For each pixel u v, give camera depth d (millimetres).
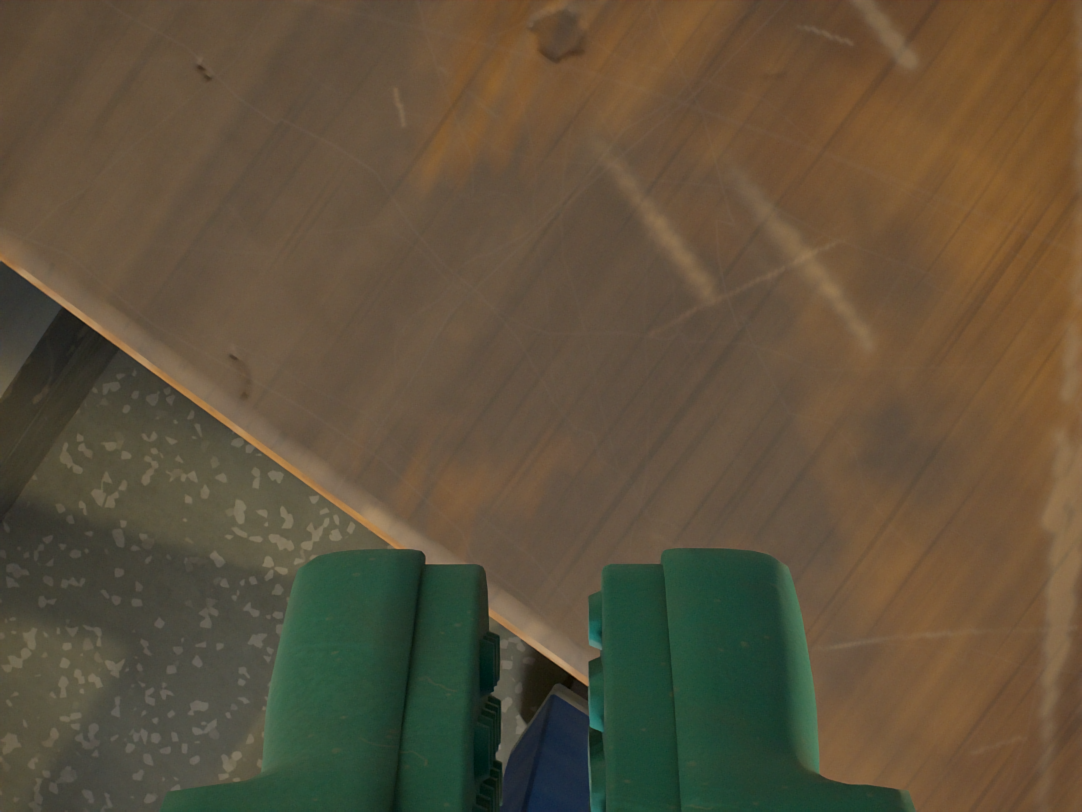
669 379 266
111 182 268
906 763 267
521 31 265
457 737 115
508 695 1178
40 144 269
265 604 1181
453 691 119
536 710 1177
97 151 268
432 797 110
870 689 267
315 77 267
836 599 267
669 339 266
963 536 266
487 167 266
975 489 265
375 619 124
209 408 271
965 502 265
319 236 268
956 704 267
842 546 266
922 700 267
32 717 1191
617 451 267
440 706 117
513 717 1178
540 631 269
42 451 1165
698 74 264
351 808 107
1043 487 265
